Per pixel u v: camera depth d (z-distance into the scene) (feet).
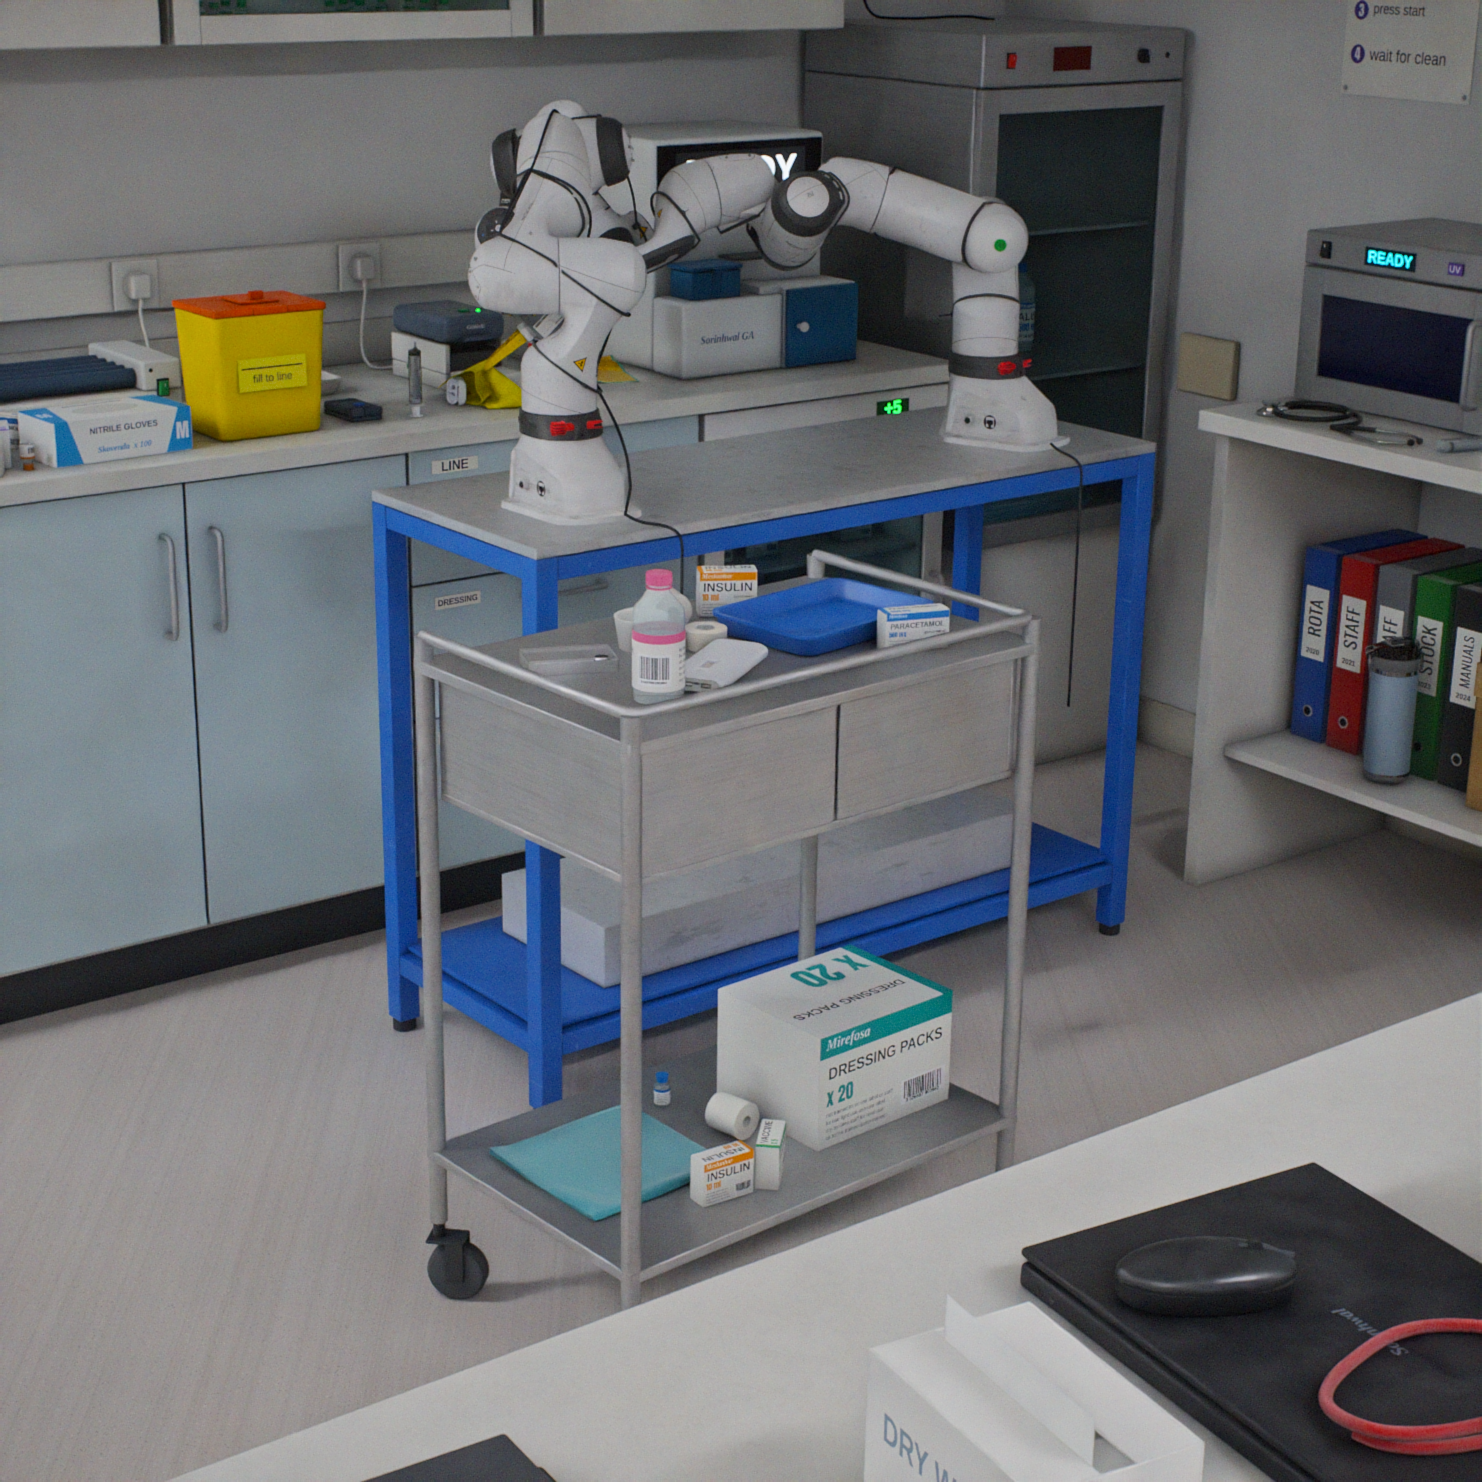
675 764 9.457
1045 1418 4.356
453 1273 10.967
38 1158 12.202
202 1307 10.954
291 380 13.630
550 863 12.191
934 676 10.169
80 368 14.055
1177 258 17.338
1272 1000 14.138
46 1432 10.062
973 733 10.509
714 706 9.650
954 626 10.739
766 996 11.099
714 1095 11.003
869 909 14.013
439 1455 4.710
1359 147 15.957
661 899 13.226
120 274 14.578
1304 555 15.524
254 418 13.583
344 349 15.705
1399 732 14.760
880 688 9.982
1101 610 17.832
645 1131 10.994
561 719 9.487
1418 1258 5.439
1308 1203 5.660
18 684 12.950
